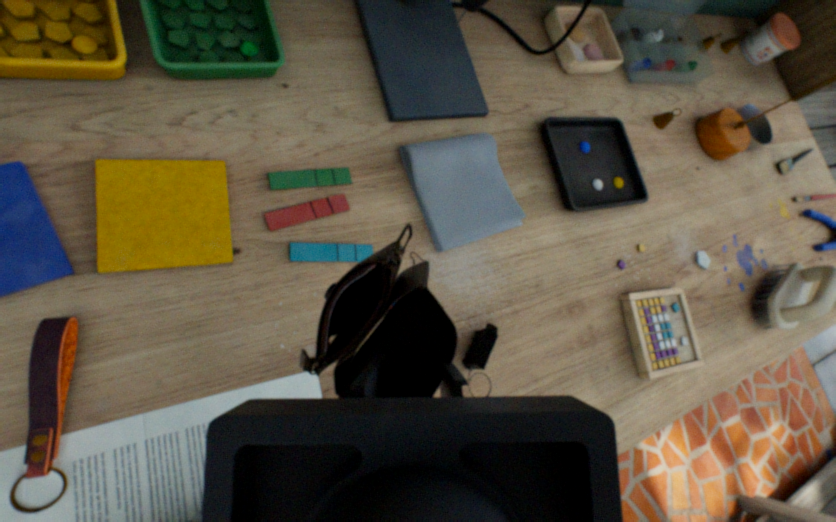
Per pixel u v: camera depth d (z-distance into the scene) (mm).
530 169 556
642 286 584
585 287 541
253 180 406
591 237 569
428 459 93
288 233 407
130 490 310
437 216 471
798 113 913
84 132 359
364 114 476
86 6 374
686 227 659
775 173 811
